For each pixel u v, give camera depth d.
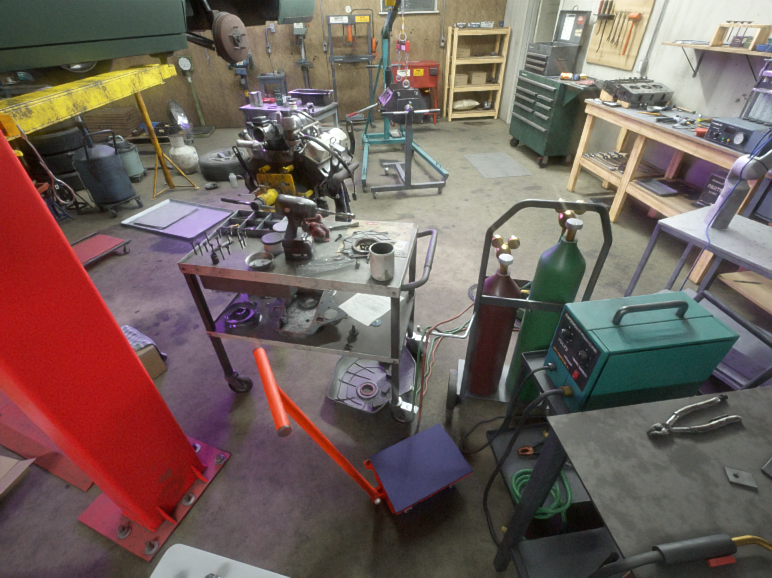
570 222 1.390
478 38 6.307
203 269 1.519
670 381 1.110
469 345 1.715
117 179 3.717
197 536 1.494
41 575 1.401
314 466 1.712
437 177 4.521
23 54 1.347
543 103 4.562
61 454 1.747
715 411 0.870
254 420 1.910
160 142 5.929
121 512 1.551
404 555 1.428
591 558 1.192
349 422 1.889
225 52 2.213
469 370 1.898
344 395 2.016
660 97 3.244
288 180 2.164
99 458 1.202
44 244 0.938
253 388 2.071
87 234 3.553
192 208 3.919
